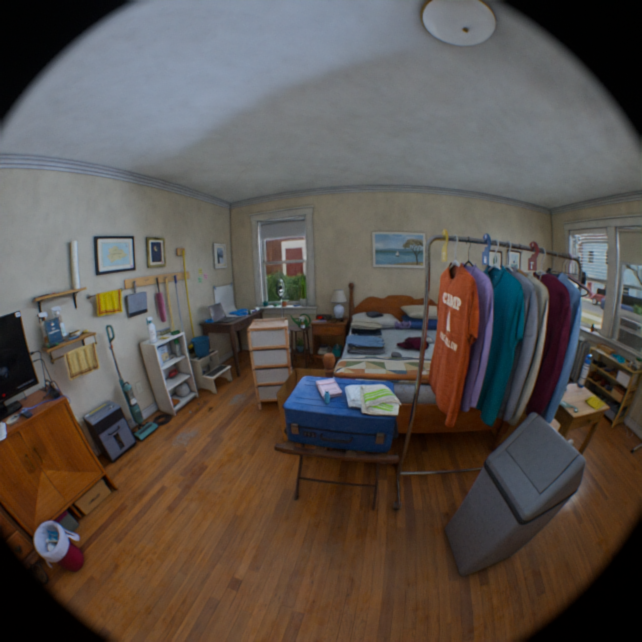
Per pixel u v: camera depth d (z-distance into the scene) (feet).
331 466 4.898
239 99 3.033
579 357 5.612
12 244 1.747
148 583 1.496
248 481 4.406
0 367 1.452
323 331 10.239
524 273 2.435
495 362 2.744
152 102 2.268
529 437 1.855
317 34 1.495
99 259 4.468
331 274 10.799
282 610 1.636
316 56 2.018
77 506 2.281
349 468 4.796
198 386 8.452
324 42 1.677
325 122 4.272
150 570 1.770
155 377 6.373
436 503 3.441
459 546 2.145
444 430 4.578
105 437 3.970
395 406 3.311
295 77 2.571
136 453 4.646
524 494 1.419
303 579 2.229
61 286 3.399
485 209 8.186
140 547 2.151
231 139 4.642
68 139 1.837
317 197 9.915
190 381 7.784
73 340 3.446
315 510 3.694
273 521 3.413
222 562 2.387
